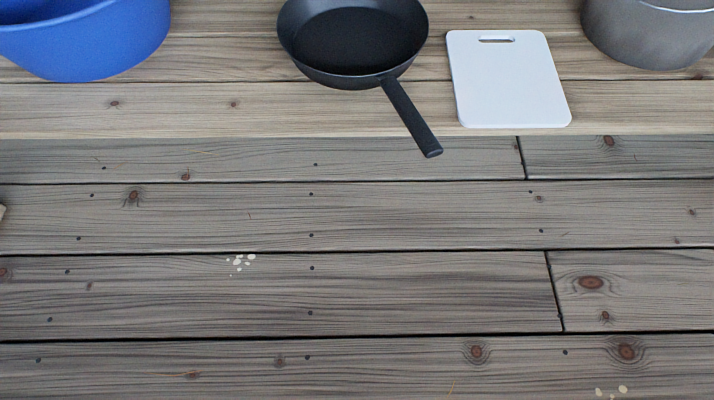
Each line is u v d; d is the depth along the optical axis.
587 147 0.818
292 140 0.820
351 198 0.757
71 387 0.603
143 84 0.615
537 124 0.576
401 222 0.735
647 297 0.675
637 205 0.756
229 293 0.672
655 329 0.652
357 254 0.706
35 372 0.612
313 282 0.682
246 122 0.582
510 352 0.632
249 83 0.617
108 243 0.711
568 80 0.638
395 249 0.715
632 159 0.805
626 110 0.599
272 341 0.636
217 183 0.772
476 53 0.642
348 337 0.666
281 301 0.666
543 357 0.629
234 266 0.694
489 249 0.722
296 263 0.697
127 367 0.616
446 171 0.788
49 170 0.781
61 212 0.738
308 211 0.744
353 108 0.596
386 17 0.687
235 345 0.633
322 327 0.647
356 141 0.820
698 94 0.615
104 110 0.590
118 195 0.756
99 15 0.519
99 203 0.748
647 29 0.587
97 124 0.578
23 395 0.597
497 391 0.605
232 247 0.709
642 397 0.603
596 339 0.642
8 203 0.746
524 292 0.677
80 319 0.650
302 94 0.608
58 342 0.680
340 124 0.582
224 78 0.624
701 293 0.679
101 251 0.705
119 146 0.809
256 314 0.656
